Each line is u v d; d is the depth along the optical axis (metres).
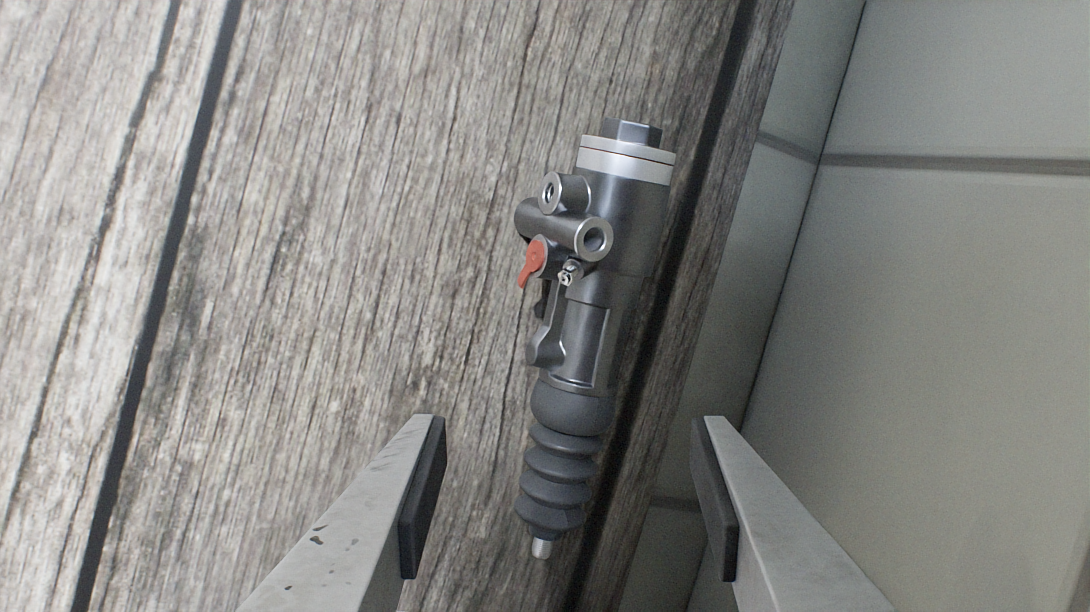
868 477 0.210
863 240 0.230
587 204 0.200
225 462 0.197
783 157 0.249
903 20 0.235
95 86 0.174
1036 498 0.172
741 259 0.249
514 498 0.229
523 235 0.216
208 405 0.193
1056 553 0.165
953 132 0.211
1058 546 0.165
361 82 0.196
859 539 0.209
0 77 0.167
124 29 0.174
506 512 0.229
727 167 0.240
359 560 0.100
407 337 0.210
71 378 0.181
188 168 0.184
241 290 0.192
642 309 0.236
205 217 0.187
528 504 0.218
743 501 0.114
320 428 0.205
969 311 0.196
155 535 0.193
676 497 0.253
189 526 0.196
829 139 0.251
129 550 0.191
